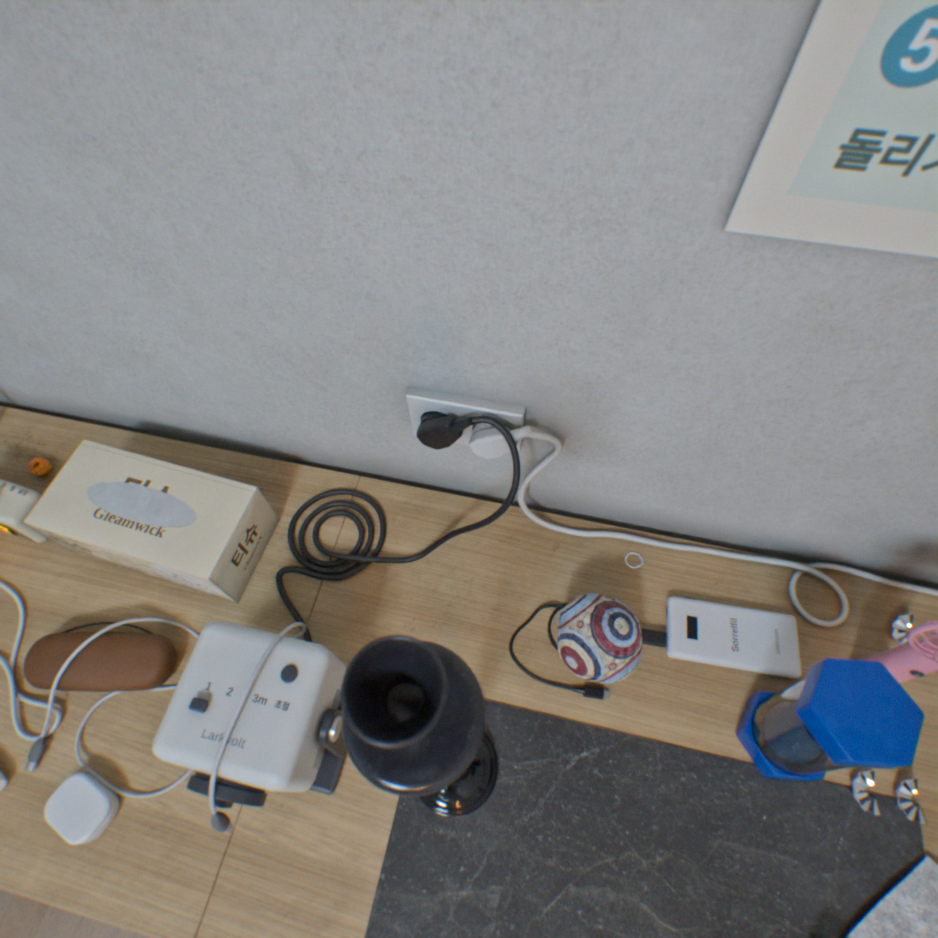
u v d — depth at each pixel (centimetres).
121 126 40.3
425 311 49.2
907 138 29.5
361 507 73.9
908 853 55.1
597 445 60.5
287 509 74.6
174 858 56.5
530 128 34.0
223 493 66.0
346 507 74.5
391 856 55.9
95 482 67.1
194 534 63.6
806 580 68.5
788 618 64.8
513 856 55.7
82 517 64.9
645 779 58.6
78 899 55.1
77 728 62.4
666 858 55.3
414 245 43.4
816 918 52.9
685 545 70.2
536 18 29.3
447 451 68.6
